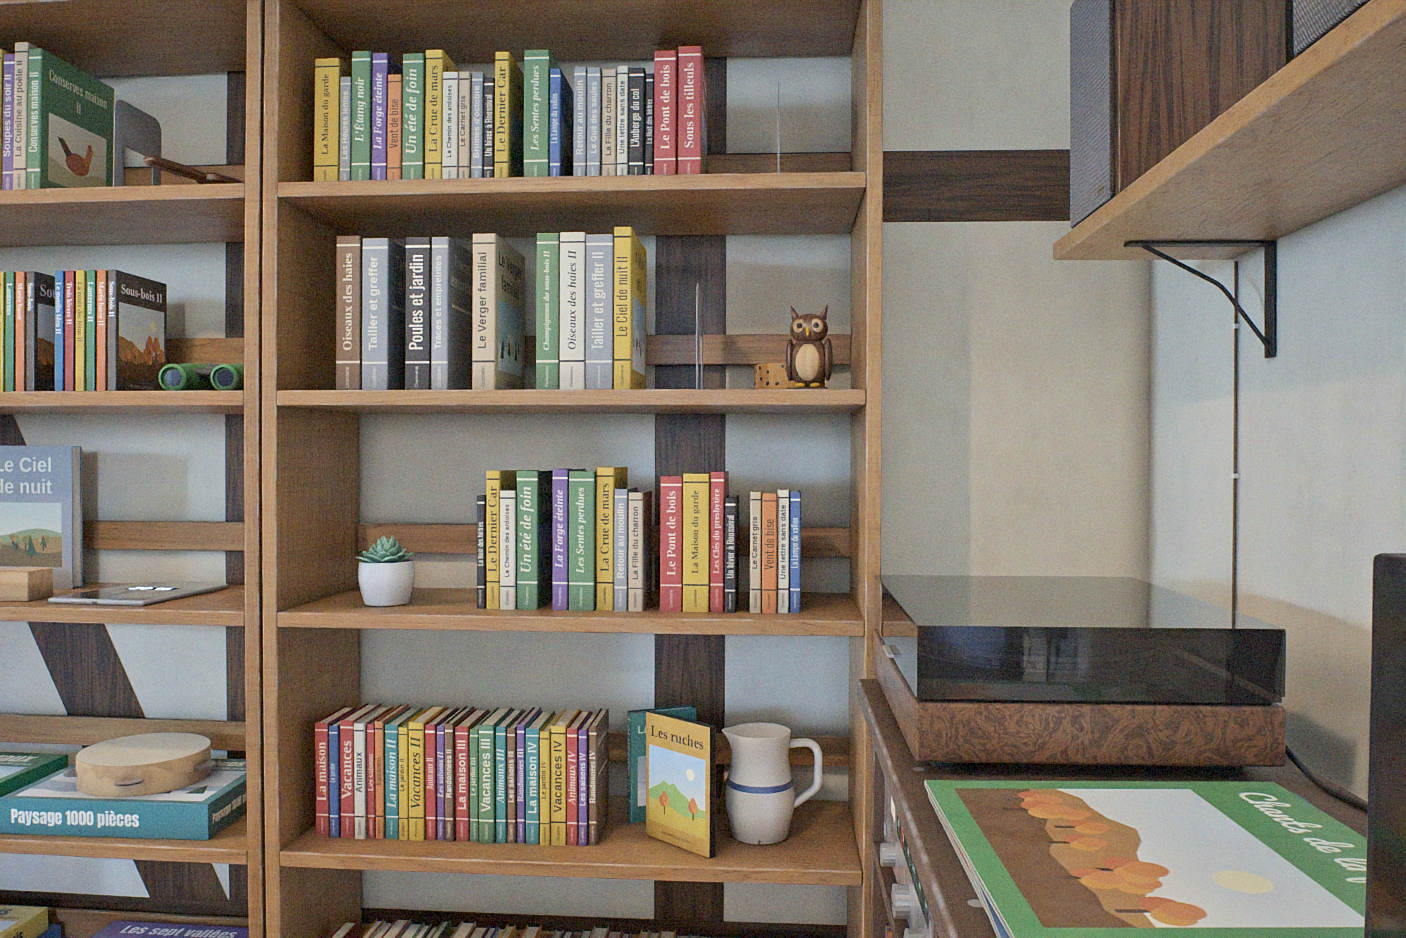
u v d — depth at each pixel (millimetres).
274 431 1476
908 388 1726
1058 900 671
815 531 1712
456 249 1561
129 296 1588
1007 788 901
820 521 1738
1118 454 1704
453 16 1562
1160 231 1216
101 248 1817
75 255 1820
